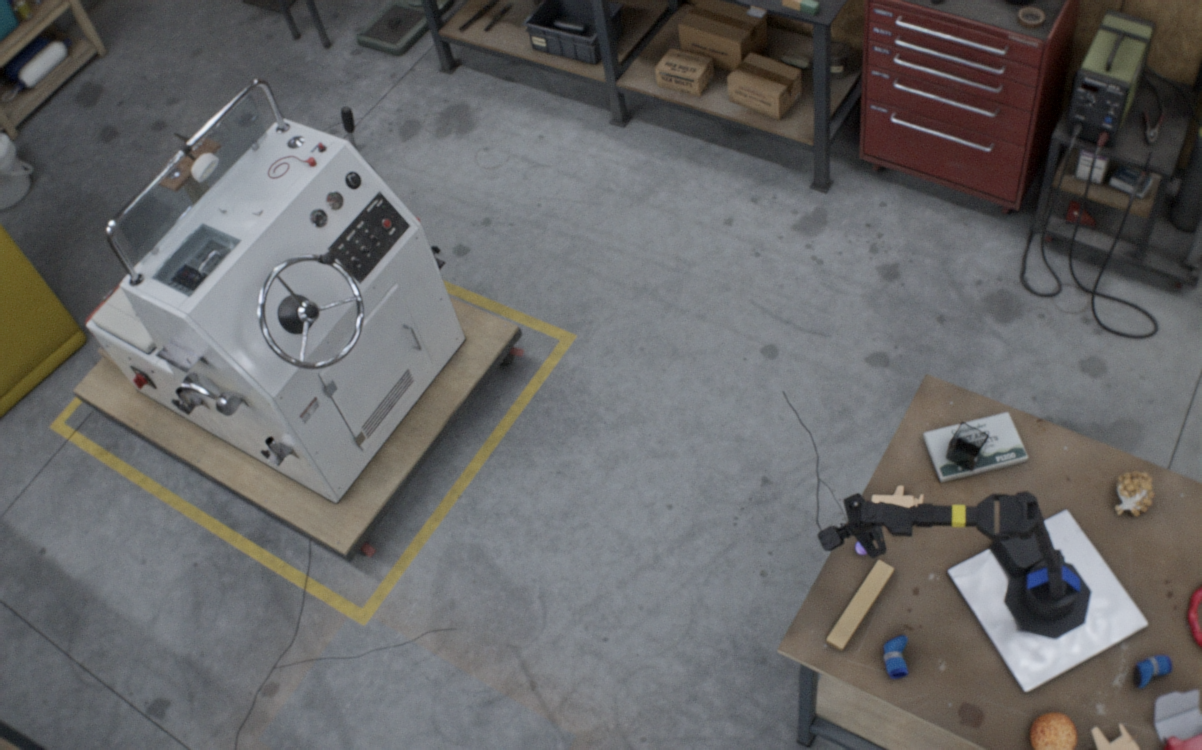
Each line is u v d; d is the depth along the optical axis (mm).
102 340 4061
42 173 5531
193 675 3804
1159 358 3927
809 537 3758
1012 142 4027
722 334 4292
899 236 4433
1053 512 2812
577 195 4826
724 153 4839
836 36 4777
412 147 5166
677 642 3619
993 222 4402
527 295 4549
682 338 4310
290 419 3530
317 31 5636
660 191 4766
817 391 4081
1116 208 4179
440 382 4148
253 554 4050
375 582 3912
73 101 5845
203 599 3973
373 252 3631
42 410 4609
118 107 5737
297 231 3478
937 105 4099
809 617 2762
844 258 4412
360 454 3932
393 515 4057
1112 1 3884
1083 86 3609
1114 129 3665
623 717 3503
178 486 4275
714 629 3625
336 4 5934
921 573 2779
